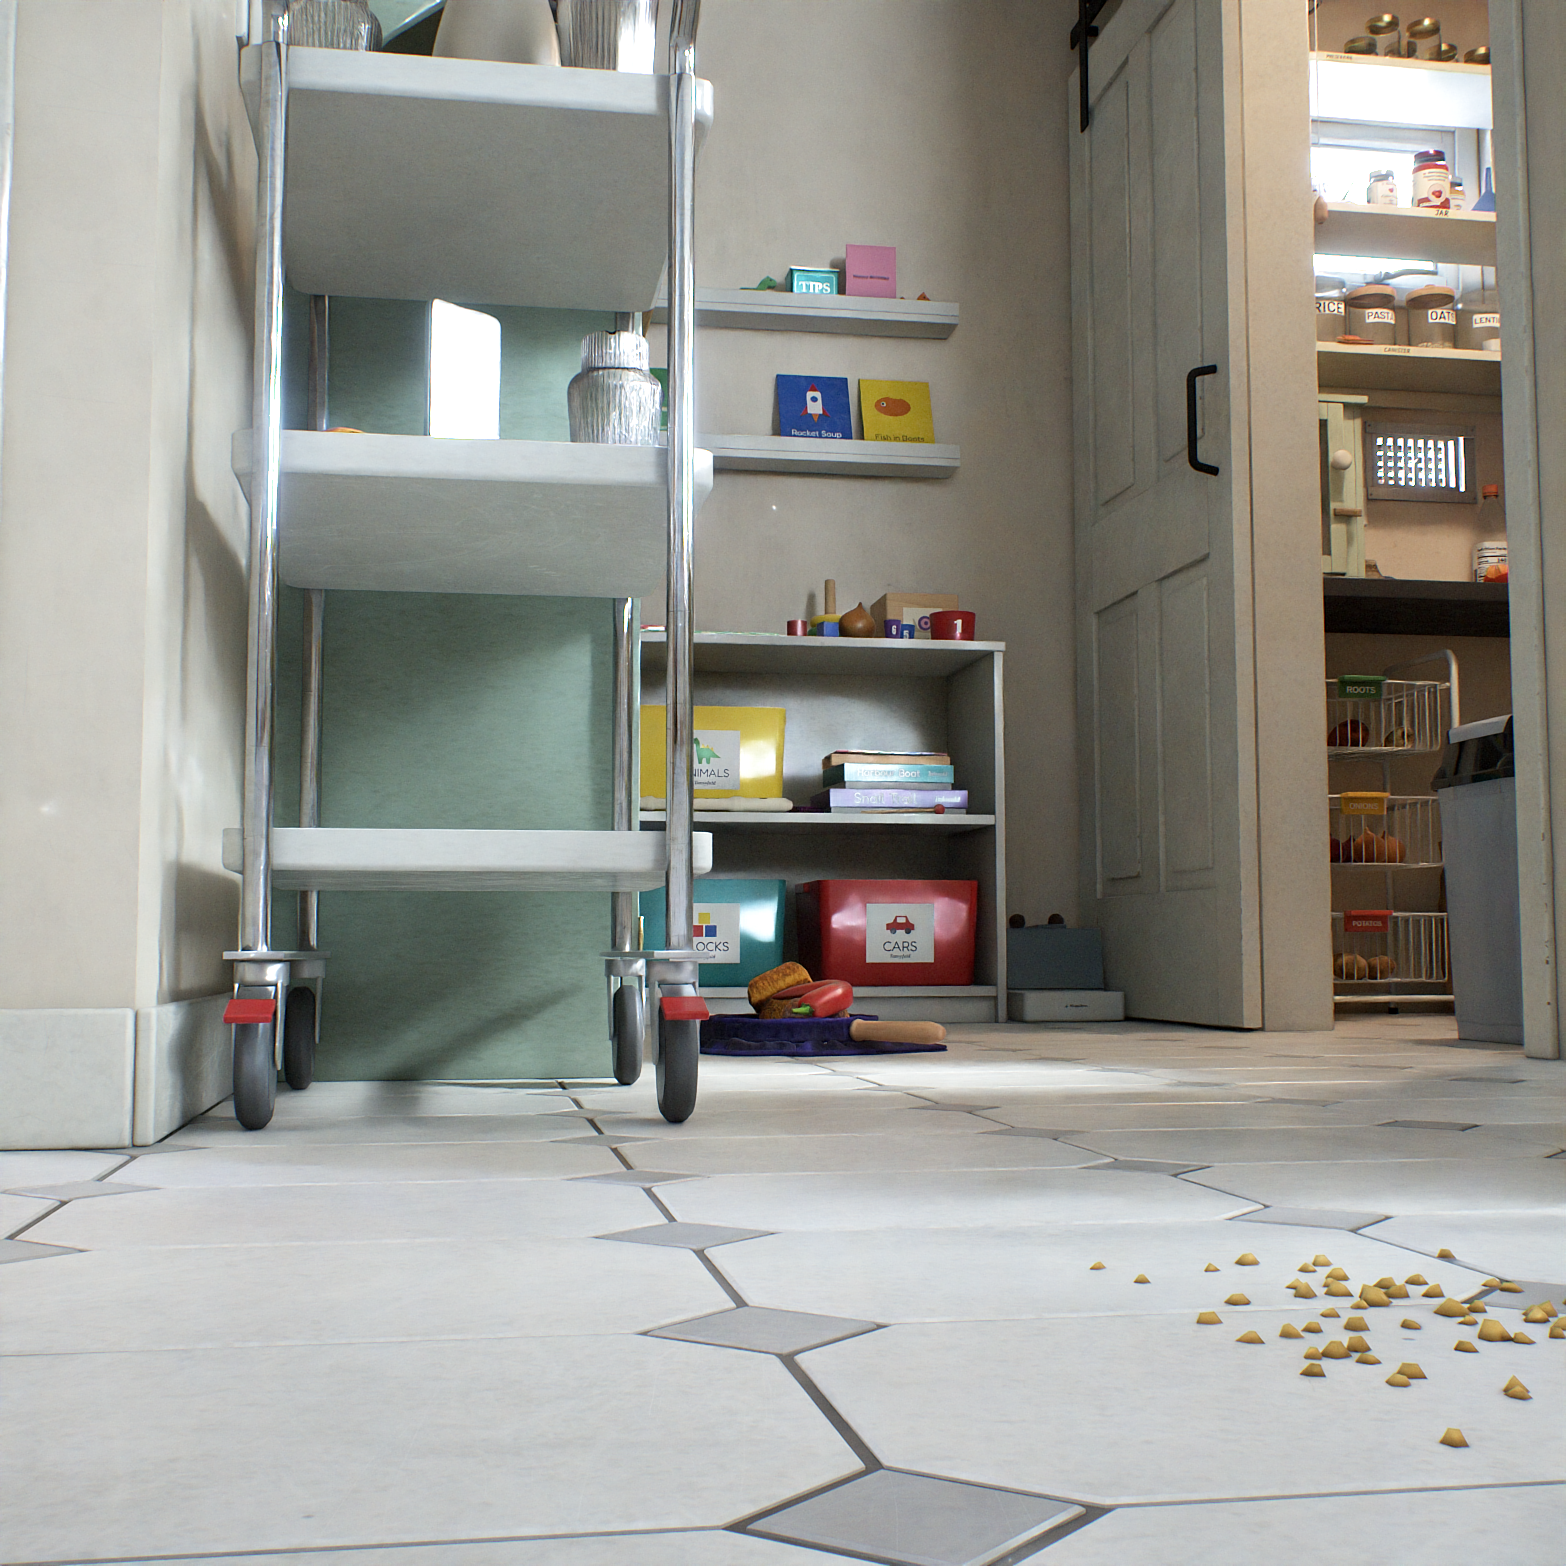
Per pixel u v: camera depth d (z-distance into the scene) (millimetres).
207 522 1669
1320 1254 840
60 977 1314
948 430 4034
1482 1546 428
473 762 2029
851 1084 1922
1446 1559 419
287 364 2031
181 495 1510
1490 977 2766
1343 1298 734
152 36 1379
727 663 3783
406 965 2000
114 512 1346
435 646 2033
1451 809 2869
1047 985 3719
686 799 1494
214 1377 600
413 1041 1994
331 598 2018
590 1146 1313
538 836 1493
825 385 3983
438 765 2023
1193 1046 2677
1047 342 4089
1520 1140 1349
